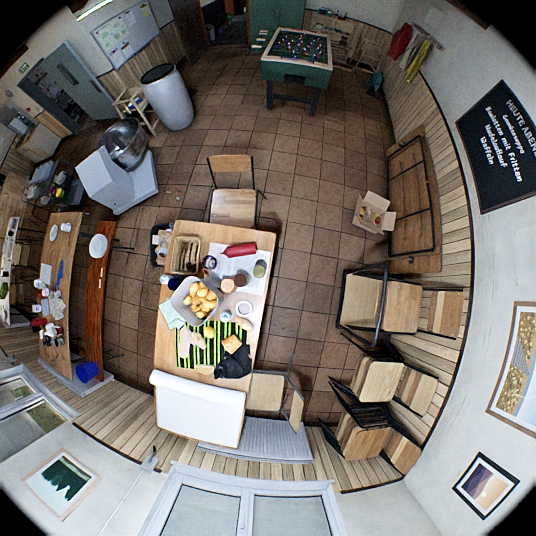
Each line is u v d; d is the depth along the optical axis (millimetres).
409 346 1592
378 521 495
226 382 1289
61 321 1297
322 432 1782
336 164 2132
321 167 2128
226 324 1305
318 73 1355
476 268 936
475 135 727
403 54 1083
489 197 756
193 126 2158
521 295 512
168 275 1265
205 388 1222
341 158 2138
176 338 1298
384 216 1931
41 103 910
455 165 1078
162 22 1051
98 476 551
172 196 2106
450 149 1093
